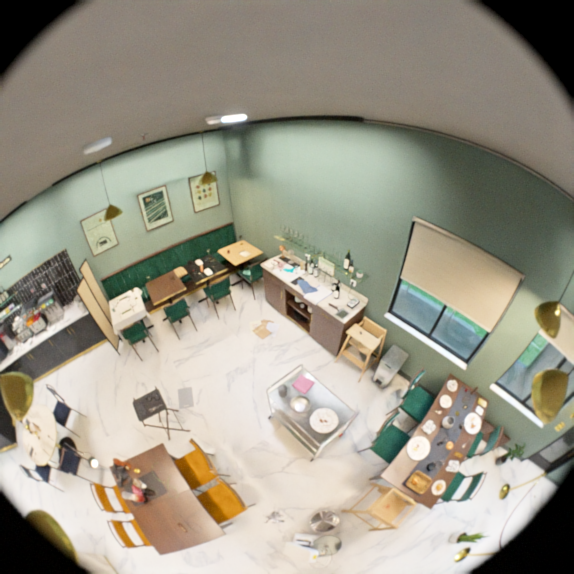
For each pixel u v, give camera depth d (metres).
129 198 3.512
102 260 3.635
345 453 2.264
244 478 2.056
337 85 0.409
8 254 1.931
